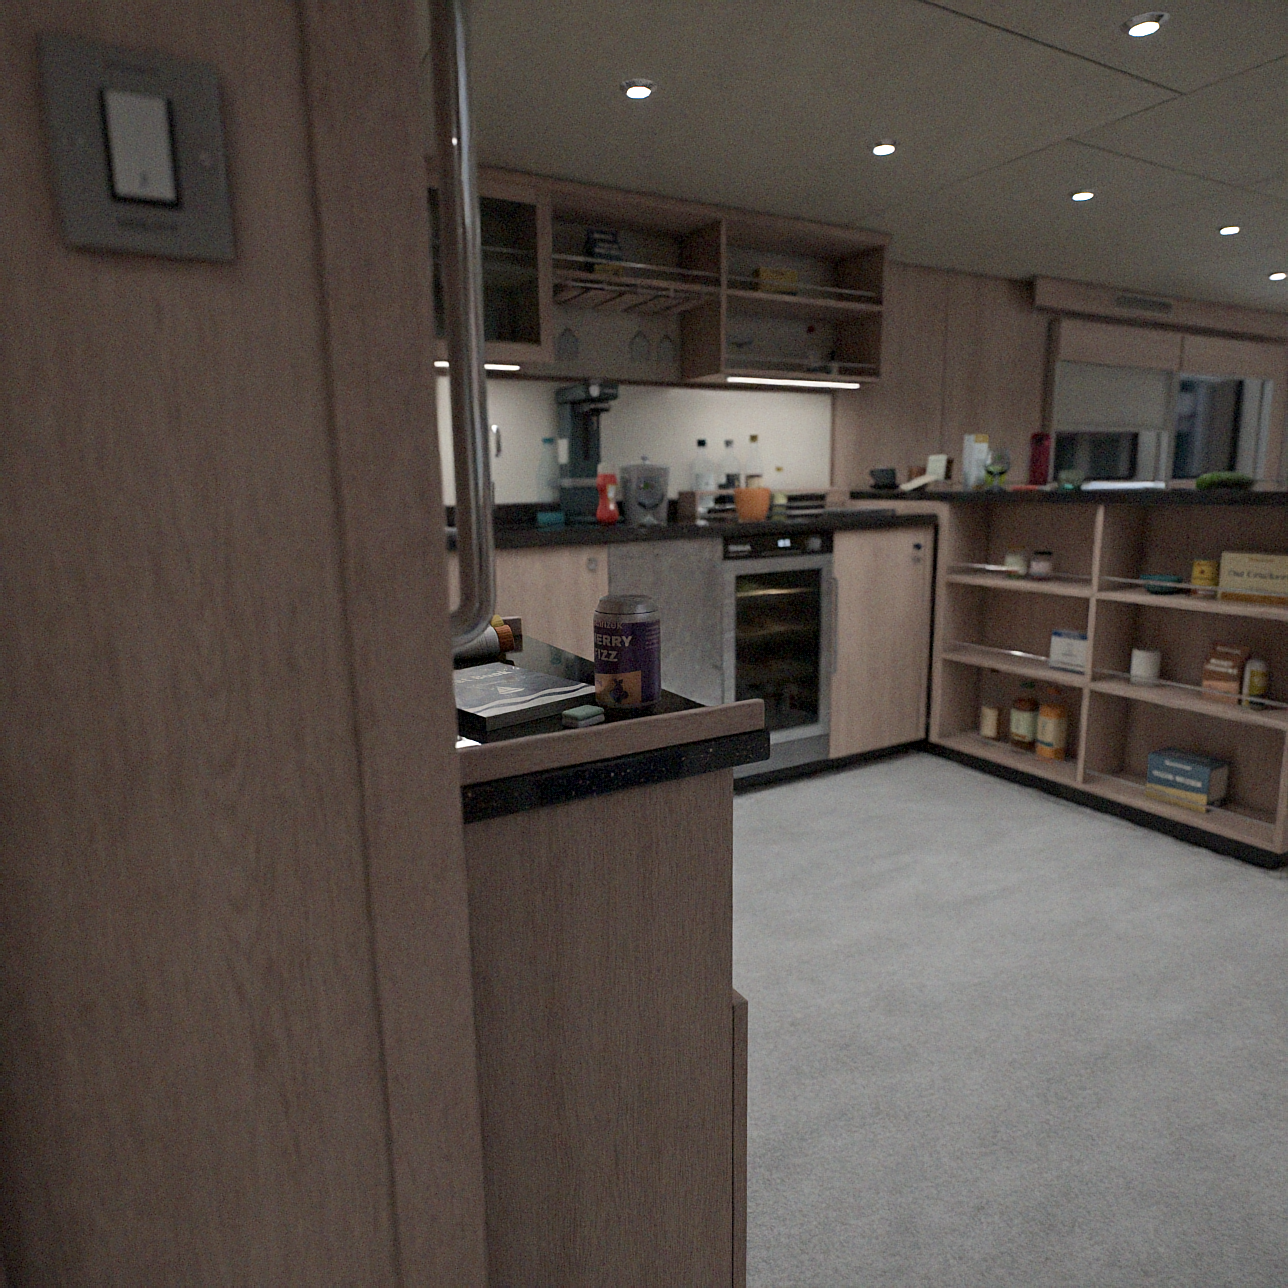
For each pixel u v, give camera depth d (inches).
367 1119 20.69
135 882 17.45
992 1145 53.70
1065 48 70.24
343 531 18.34
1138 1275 44.84
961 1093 58.27
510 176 95.22
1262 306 181.20
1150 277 152.75
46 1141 17.35
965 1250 46.44
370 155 17.40
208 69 15.80
